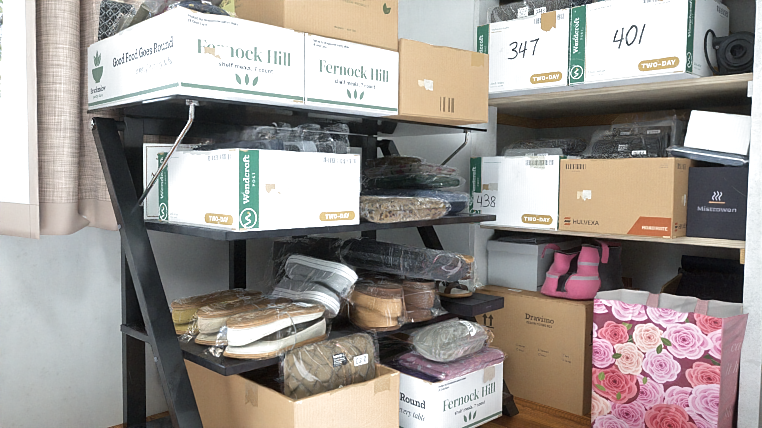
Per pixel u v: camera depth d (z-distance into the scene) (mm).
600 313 1635
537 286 1960
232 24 1136
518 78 1831
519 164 1838
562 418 1754
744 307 1481
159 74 1130
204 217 1199
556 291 1845
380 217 1363
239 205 1119
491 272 2074
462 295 1657
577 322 1773
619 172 1627
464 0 2031
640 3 1570
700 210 1582
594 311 1645
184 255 1794
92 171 1518
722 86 1587
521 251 1985
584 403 1777
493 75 1891
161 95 1146
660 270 2181
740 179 1516
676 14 1509
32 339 1512
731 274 1945
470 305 1580
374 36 1385
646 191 1580
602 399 1639
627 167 1611
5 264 1462
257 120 1546
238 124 1670
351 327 1454
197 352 1233
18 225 1354
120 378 1675
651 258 2201
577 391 1780
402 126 1677
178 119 1542
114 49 1287
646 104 1976
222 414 1351
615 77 1625
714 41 1588
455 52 1543
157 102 1190
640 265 2229
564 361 1805
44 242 1521
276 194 1176
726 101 1881
